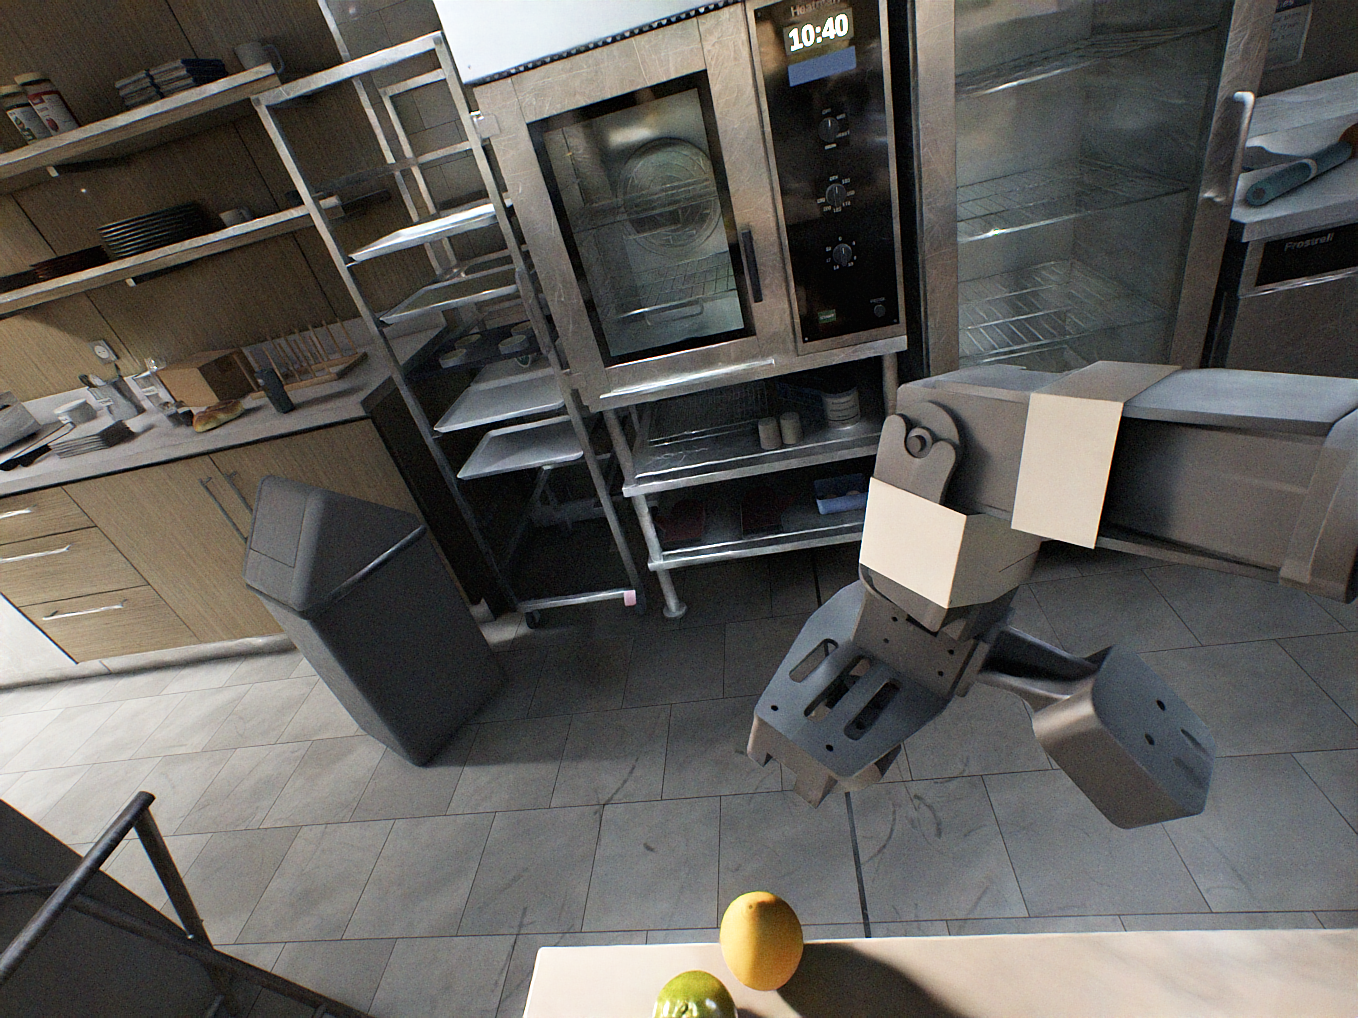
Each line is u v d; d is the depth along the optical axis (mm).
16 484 2083
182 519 2139
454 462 2267
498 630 2334
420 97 1967
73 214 2247
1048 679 234
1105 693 218
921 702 256
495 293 1614
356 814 1810
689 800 1595
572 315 1551
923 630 253
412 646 1792
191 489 2065
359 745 2030
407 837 1707
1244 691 1472
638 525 2674
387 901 1570
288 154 1456
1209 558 164
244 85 1716
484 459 2027
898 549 229
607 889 1462
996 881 1281
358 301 1637
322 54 1924
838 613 294
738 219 1403
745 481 2301
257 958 1534
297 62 1941
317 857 1725
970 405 199
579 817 1631
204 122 1915
